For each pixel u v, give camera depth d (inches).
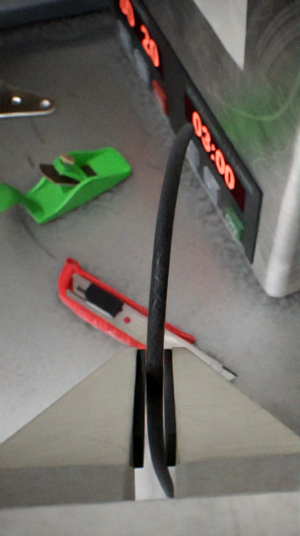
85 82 20.35
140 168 18.94
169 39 15.24
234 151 13.97
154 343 4.92
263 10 9.88
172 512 2.64
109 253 17.44
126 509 2.63
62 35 21.25
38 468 3.32
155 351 4.93
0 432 14.86
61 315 16.42
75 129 19.39
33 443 3.75
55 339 16.09
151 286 4.91
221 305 17.03
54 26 21.41
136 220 18.05
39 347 15.95
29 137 19.07
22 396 15.32
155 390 5.11
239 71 11.88
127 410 4.22
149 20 15.92
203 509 2.68
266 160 12.50
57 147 19.00
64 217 17.85
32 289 16.69
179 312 16.81
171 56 15.42
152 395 5.13
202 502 2.72
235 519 2.64
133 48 18.80
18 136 19.04
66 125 19.43
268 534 2.58
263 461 3.55
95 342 16.16
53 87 20.11
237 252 17.88
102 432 3.93
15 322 16.20
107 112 19.85
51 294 16.68
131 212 18.16
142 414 4.44
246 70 11.54
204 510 2.67
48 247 17.34
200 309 16.91
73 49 20.99
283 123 10.97
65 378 15.64
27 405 15.22
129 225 17.94
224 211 16.82
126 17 17.90
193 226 18.14
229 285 17.35
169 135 19.66
